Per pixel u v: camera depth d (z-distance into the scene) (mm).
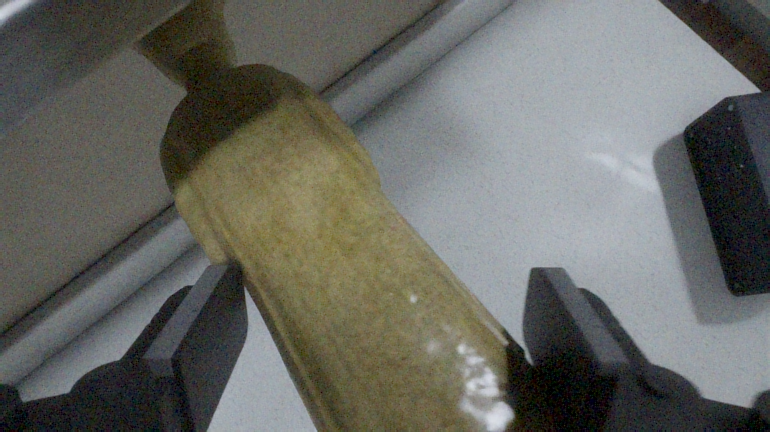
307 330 106
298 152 121
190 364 86
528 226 407
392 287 107
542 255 401
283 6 280
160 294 413
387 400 97
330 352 103
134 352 89
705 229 397
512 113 431
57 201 284
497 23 453
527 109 431
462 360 100
